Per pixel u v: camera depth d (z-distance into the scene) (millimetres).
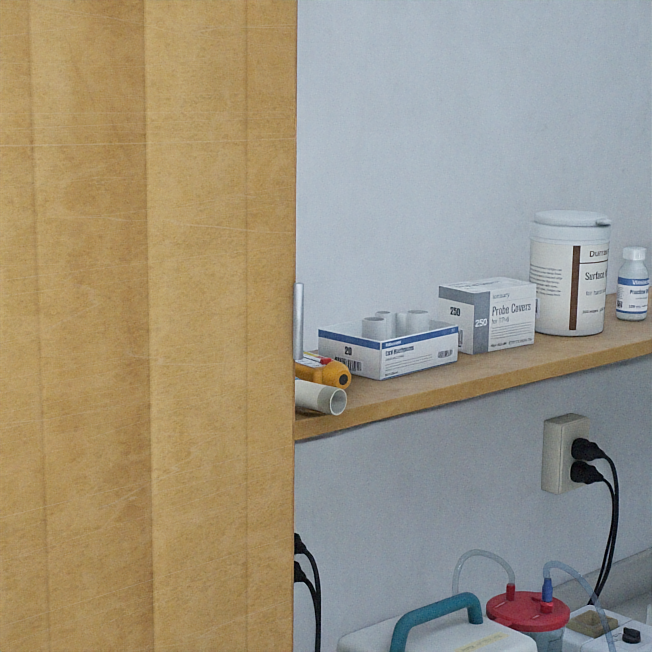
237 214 1008
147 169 948
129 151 936
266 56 1002
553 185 2156
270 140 1018
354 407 1576
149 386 979
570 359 1834
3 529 917
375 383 1686
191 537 1028
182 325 990
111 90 918
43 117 887
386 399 1612
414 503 2056
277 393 1063
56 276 913
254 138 1007
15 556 927
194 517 1027
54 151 897
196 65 962
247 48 990
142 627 1011
